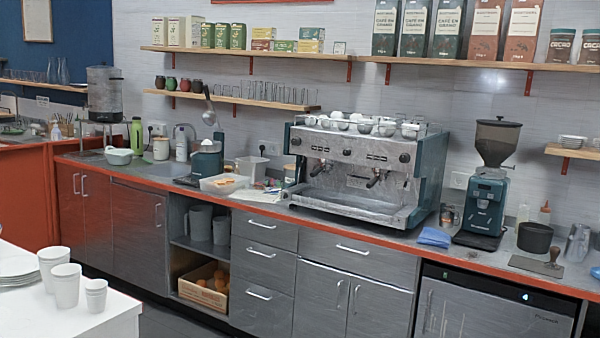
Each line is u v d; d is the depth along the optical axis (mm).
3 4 4453
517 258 1944
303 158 2426
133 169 3106
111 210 3127
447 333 2045
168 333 2809
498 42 2140
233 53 2824
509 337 1907
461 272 1974
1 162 3085
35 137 3906
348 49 2683
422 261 2078
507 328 1905
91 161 3245
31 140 3765
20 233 3279
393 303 2133
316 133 2282
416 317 2173
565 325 1788
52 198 3414
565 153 1990
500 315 1911
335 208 2232
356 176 2393
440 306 2041
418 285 2092
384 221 2122
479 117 2372
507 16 2229
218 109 3270
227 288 3034
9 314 1308
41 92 4369
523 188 2320
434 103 2479
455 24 2203
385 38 2389
